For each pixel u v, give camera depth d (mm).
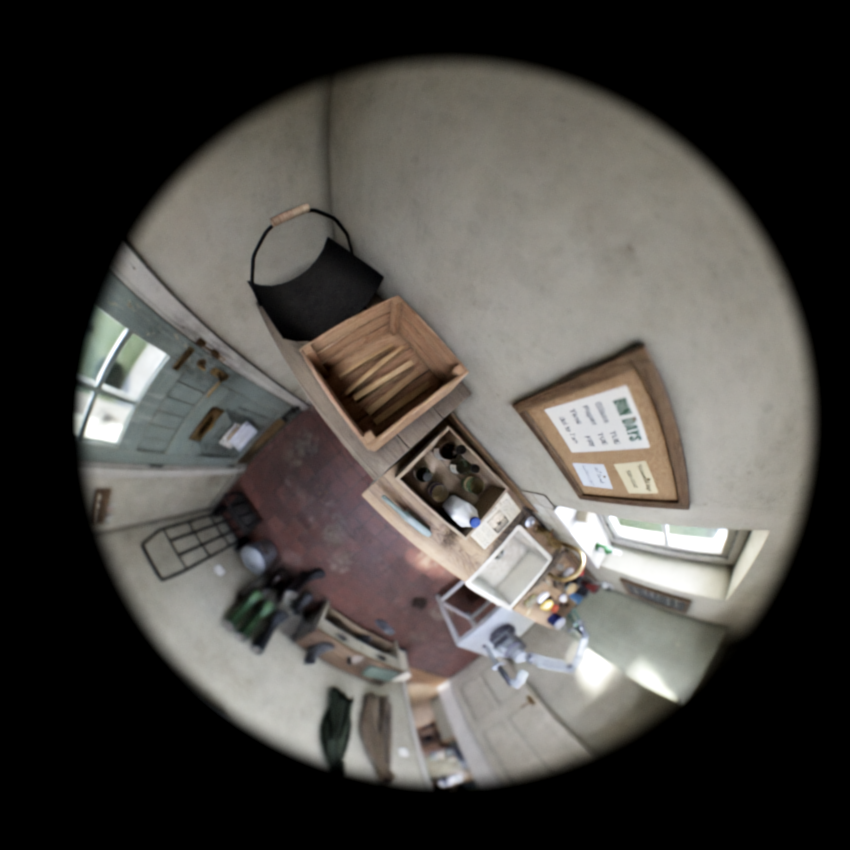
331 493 1454
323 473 1465
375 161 168
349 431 506
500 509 915
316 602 1134
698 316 90
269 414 1115
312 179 213
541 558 1032
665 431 202
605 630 597
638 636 378
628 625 503
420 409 430
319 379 356
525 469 732
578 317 240
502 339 397
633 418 251
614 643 460
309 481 1410
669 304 117
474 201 190
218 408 619
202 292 229
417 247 344
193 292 196
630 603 634
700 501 175
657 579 410
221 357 454
